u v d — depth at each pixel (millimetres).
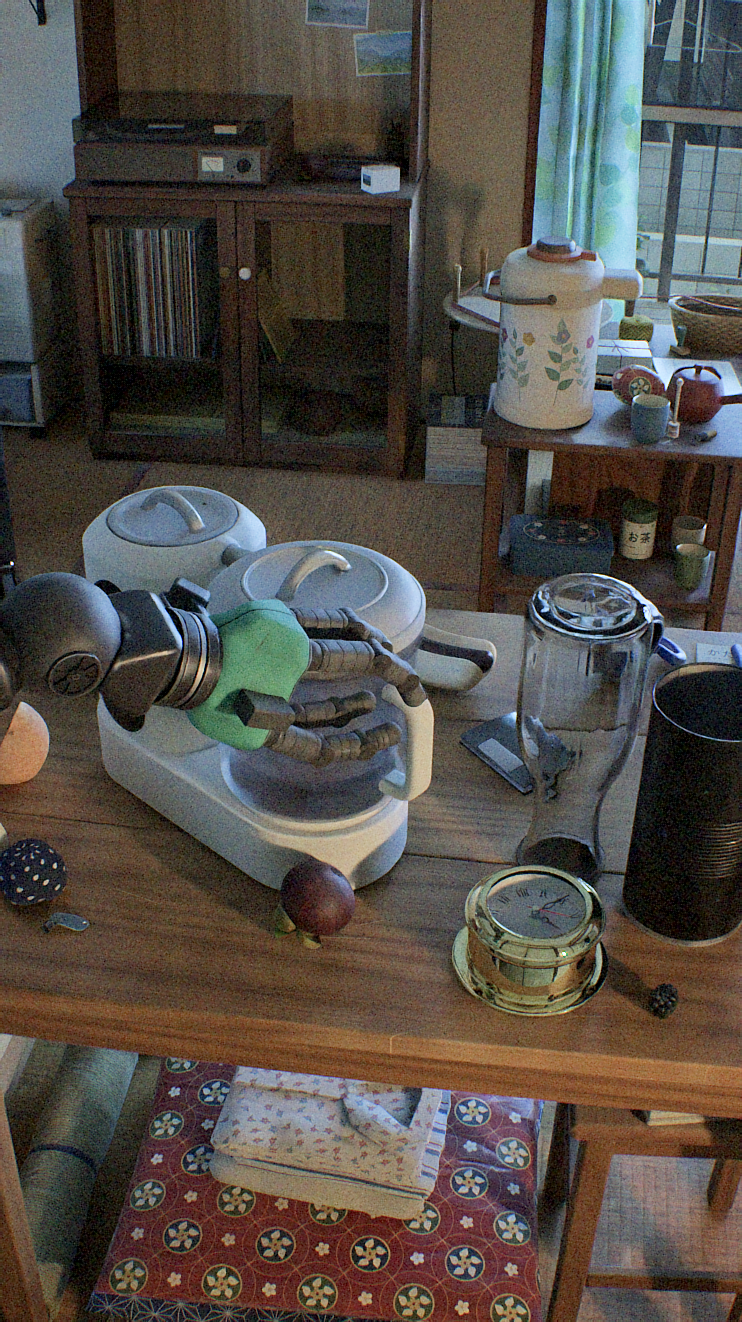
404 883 1122
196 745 1159
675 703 1048
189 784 1129
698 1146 1280
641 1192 1668
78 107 3323
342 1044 998
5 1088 1636
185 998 1013
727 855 1011
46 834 1166
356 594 1016
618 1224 1629
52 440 3537
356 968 1041
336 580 1033
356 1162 1411
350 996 1017
